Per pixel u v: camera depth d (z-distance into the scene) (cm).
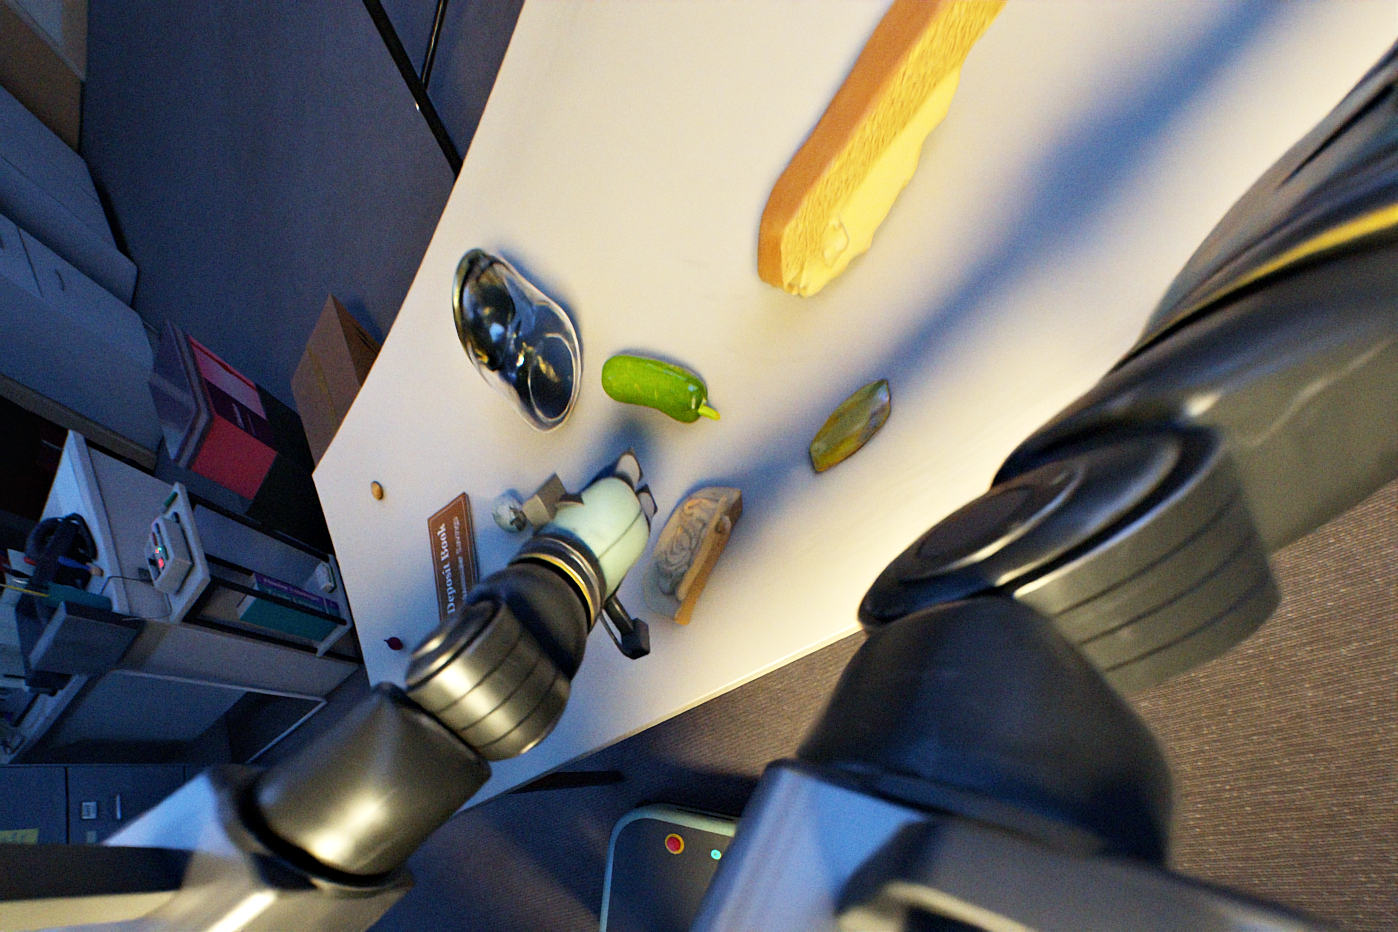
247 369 276.9
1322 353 11.8
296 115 231.8
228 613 184.1
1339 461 12.7
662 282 46.4
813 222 34.6
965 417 33.0
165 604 169.9
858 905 6.8
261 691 210.1
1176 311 14.6
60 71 360.4
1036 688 9.9
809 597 37.0
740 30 43.6
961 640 11.1
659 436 45.8
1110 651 12.4
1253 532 11.9
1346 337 11.7
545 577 19.2
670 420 45.1
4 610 207.7
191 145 290.9
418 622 69.6
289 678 214.8
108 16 331.2
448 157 128.1
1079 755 9.2
